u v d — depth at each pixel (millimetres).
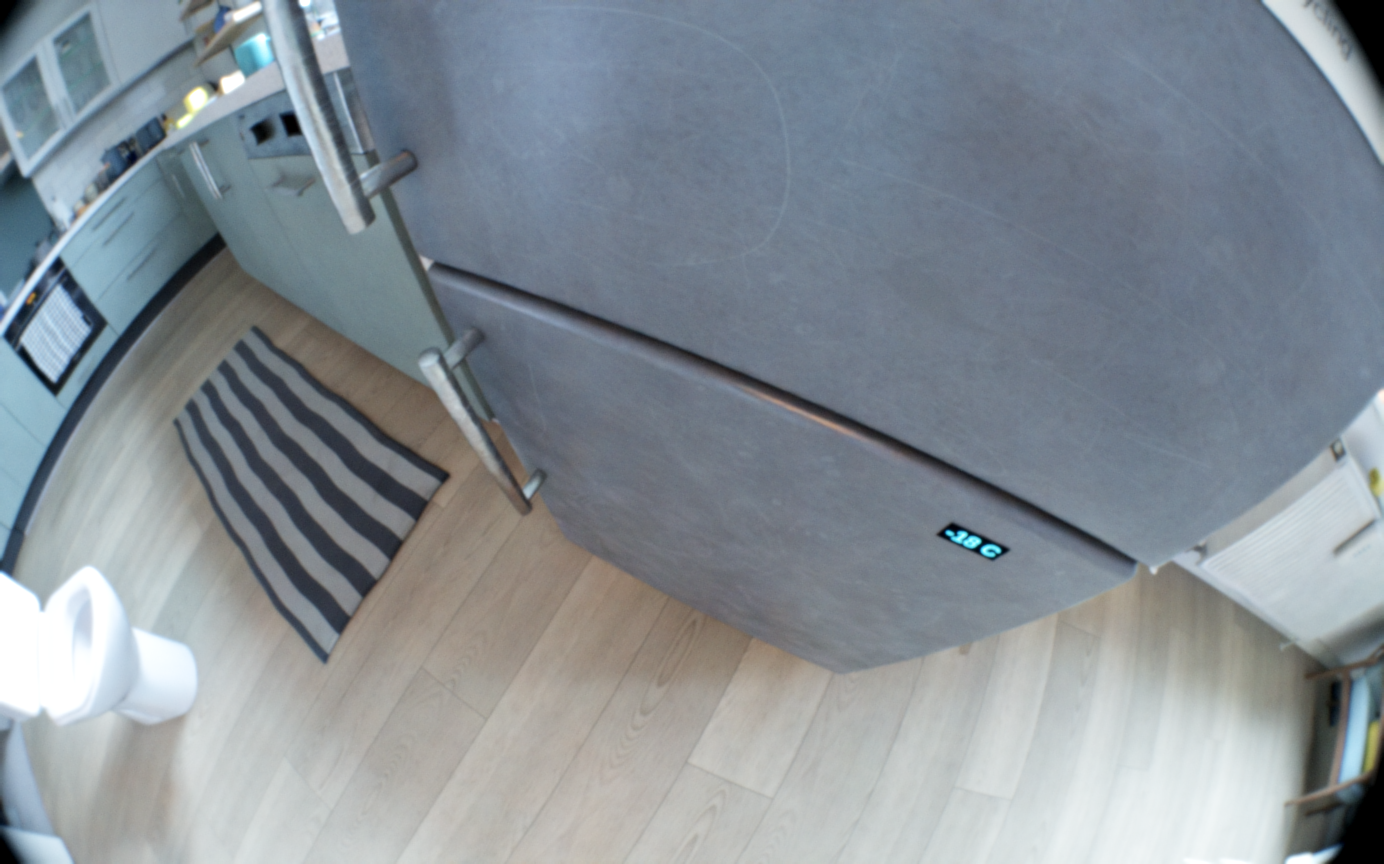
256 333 1311
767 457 299
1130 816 432
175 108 1074
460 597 844
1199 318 85
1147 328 104
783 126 134
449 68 164
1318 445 53
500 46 146
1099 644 724
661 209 188
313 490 957
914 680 746
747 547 439
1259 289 58
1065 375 141
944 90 96
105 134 737
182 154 779
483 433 423
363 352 1232
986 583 279
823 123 126
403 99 191
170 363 1274
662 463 385
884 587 364
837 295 179
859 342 191
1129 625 733
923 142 113
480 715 713
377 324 826
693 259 203
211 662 664
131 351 1371
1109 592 794
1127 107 62
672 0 110
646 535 572
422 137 211
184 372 1232
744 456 313
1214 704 510
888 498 266
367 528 911
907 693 733
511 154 198
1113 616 756
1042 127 86
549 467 556
